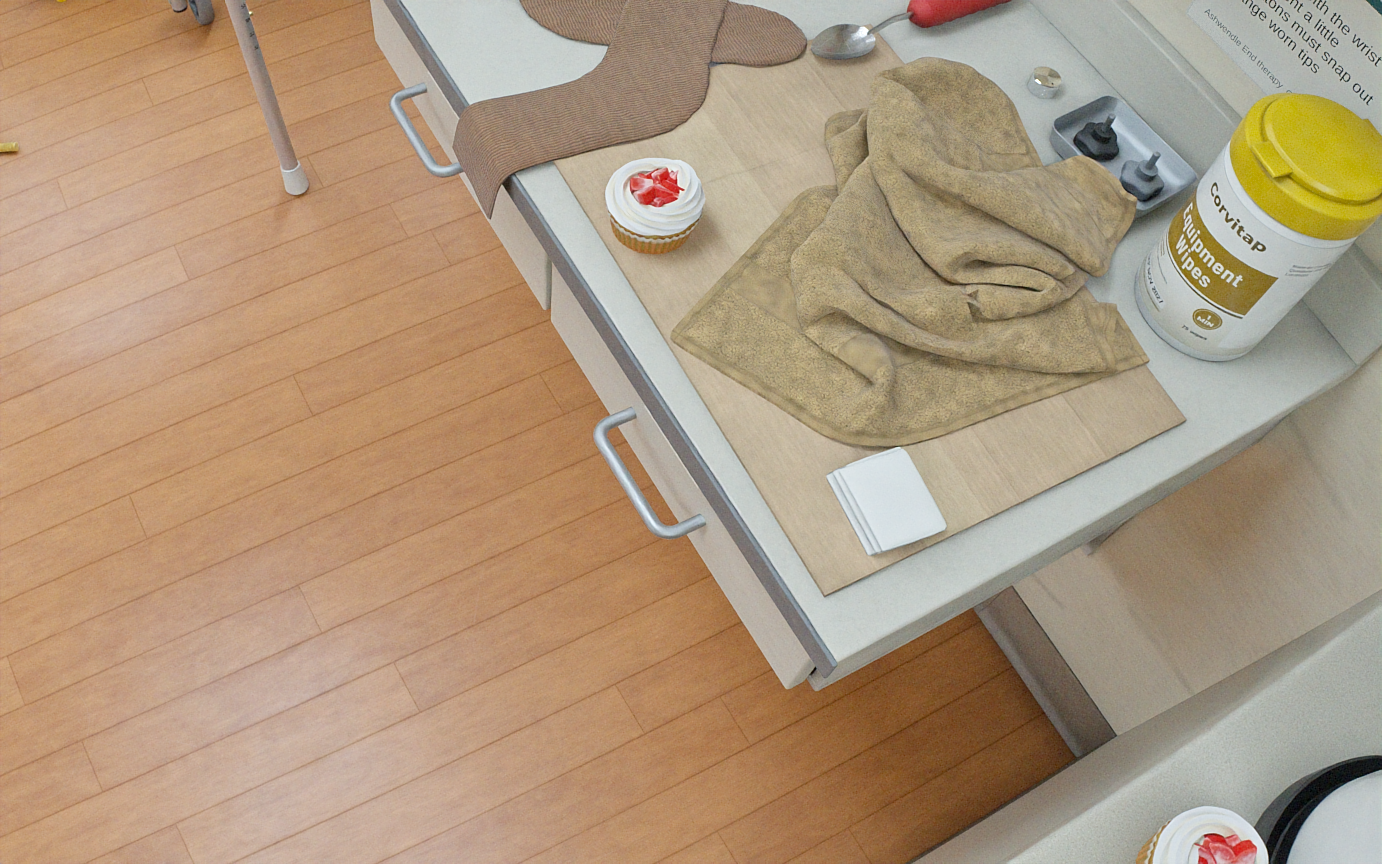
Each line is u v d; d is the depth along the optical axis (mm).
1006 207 842
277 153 1765
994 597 1596
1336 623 935
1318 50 797
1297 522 1033
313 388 1688
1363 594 990
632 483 884
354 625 1539
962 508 782
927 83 908
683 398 804
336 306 1753
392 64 1116
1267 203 716
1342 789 594
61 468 1591
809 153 906
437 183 1873
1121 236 901
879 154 855
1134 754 970
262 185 1841
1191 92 909
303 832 1411
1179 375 855
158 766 1425
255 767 1440
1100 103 951
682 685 1549
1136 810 624
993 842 951
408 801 1444
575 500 1652
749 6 975
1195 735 662
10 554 1525
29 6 1982
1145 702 1379
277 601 1542
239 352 1702
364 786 1446
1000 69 979
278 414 1664
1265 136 711
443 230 1833
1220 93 902
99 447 1611
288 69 1956
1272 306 791
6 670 1453
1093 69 993
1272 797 634
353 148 1890
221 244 1783
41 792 1389
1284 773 641
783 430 795
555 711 1516
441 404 1697
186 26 1985
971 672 1595
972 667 1599
